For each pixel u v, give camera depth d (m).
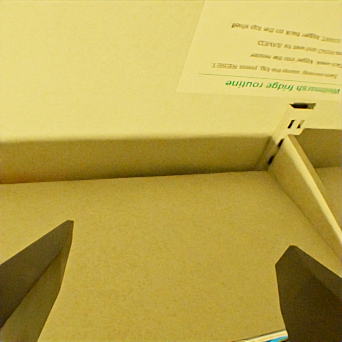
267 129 0.452
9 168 0.390
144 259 0.342
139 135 0.406
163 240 0.364
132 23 0.305
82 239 0.347
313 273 0.082
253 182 0.465
